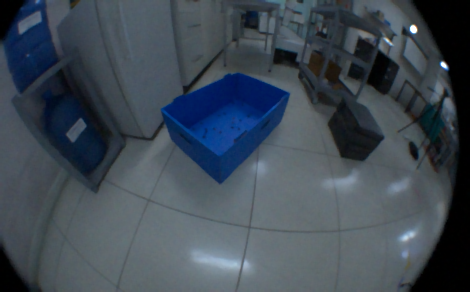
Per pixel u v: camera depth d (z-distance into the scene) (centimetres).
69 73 49.4
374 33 41.0
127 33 39.5
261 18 399.0
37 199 32.3
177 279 36.0
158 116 79.6
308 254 39.3
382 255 24.0
